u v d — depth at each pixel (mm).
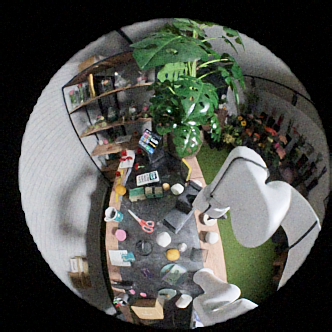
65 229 368
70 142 590
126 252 363
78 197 734
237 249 971
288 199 59
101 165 1354
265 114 1320
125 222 487
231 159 117
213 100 291
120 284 188
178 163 820
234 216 94
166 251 404
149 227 480
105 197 1385
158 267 336
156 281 270
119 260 318
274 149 1225
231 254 931
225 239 1119
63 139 463
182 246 397
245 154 107
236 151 115
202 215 549
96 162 1202
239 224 81
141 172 738
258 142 1687
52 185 335
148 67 112
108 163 1384
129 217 511
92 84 365
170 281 267
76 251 366
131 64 927
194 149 527
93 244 725
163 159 842
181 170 712
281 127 1074
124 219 498
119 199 577
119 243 395
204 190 233
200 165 2076
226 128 2168
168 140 716
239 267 732
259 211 63
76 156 733
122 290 170
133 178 697
